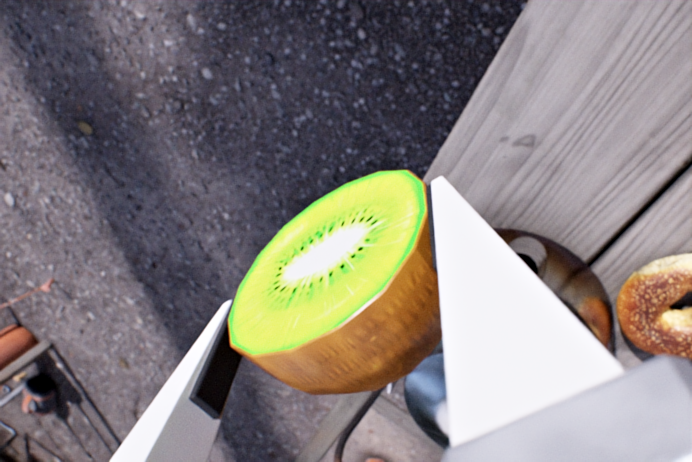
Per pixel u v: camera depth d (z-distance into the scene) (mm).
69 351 2604
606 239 419
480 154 421
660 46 336
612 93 361
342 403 1950
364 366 100
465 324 66
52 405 2956
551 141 394
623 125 369
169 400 101
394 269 97
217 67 1381
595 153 387
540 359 54
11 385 3138
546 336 56
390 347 100
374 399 385
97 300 2238
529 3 353
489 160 421
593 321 385
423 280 100
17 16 1558
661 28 331
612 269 431
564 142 391
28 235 2179
